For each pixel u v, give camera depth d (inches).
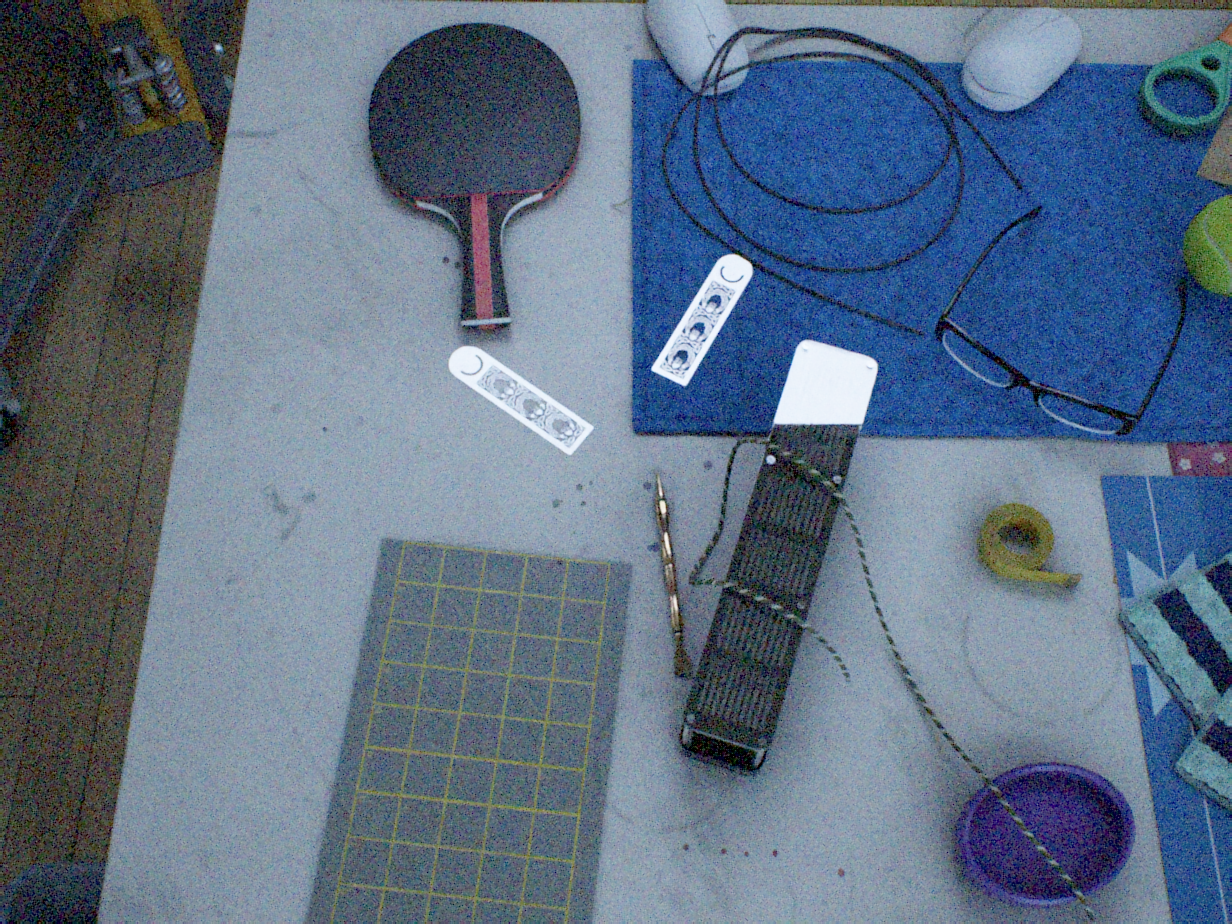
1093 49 41.28
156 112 79.68
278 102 39.94
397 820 30.91
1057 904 29.41
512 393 35.84
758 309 36.90
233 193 38.51
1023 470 35.10
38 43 81.47
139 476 73.64
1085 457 35.29
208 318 36.72
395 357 36.28
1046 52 39.37
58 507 72.72
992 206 38.49
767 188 38.51
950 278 37.42
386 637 32.78
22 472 73.57
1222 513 34.61
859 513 34.51
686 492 34.69
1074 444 35.45
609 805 31.25
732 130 39.53
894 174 38.93
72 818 65.68
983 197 38.62
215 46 82.15
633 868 30.65
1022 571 33.33
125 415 75.16
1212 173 39.01
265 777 31.41
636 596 33.46
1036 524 33.79
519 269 37.54
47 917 53.25
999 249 37.86
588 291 37.27
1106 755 31.92
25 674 68.73
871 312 36.91
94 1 72.65
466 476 34.80
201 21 82.37
